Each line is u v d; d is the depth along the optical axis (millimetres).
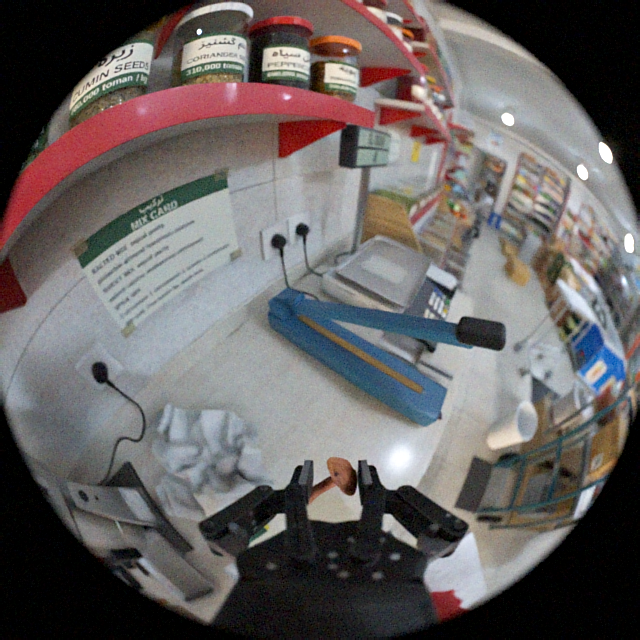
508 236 4178
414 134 803
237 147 290
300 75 144
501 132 2559
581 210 1701
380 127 594
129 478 205
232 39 55
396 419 389
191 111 85
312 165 469
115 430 265
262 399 411
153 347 341
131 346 290
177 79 72
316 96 158
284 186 440
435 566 141
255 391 422
